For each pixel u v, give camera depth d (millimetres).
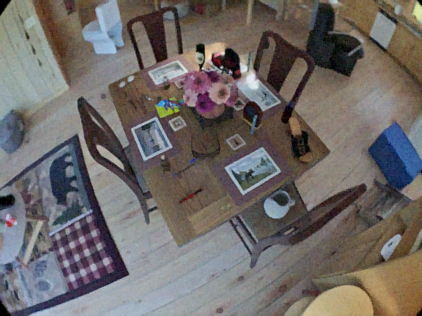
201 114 1199
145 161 1111
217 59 1416
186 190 1045
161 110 1272
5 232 1159
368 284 858
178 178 1074
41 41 1763
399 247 752
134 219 1727
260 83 1391
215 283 1496
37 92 2199
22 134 2100
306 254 1587
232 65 1323
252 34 3053
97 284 1426
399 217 1088
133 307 1371
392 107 2438
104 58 2806
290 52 1252
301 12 3679
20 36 1498
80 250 1553
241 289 1471
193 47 2844
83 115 943
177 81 1388
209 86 1012
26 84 1993
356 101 2428
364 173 1933
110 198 1808
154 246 1626
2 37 1302
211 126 1223
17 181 1828
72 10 2630
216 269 1550
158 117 1247
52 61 2064
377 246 1013
